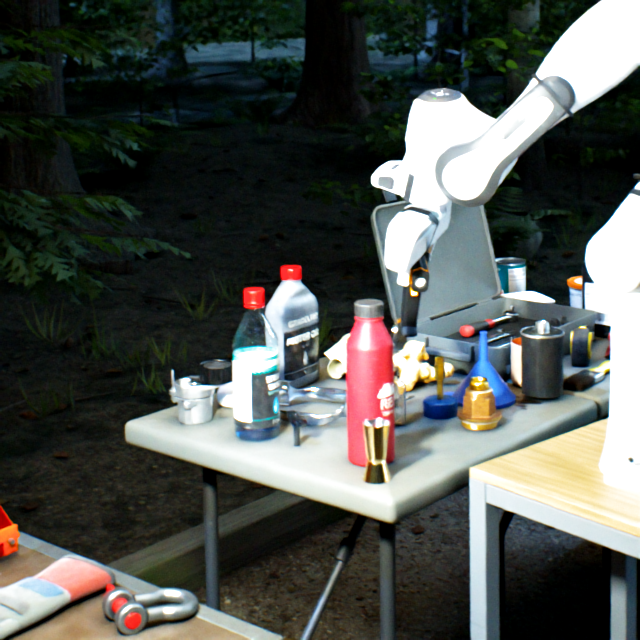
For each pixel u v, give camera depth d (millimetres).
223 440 2164
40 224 4699
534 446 2086
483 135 1940
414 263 2116
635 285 1849
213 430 2216
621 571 2240
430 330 2675
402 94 7428
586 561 3447
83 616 1828
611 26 1872
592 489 1899
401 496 1918
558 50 1924
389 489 1936
